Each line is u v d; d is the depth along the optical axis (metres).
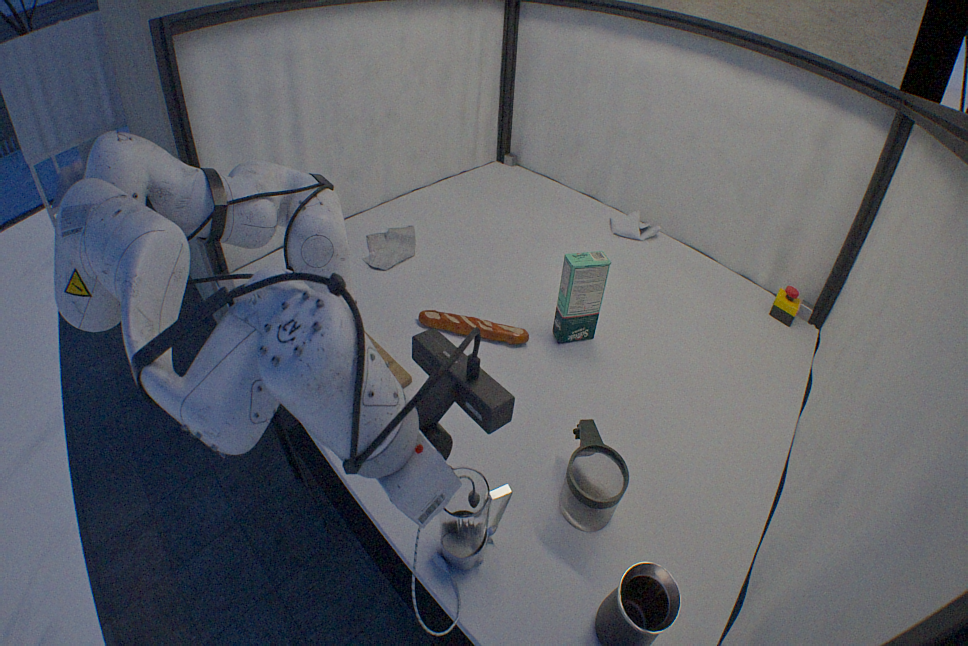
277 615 1.193
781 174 0.957
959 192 0.325
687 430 0.747
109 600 1.108
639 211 1.276
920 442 0.253
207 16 0.695
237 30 0.783
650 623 0.486
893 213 0.620
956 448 0.194
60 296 0.320
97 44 2.612
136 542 1.279
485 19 1.282
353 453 0.293
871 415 0.386
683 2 1.077
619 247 1.210
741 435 0.738
